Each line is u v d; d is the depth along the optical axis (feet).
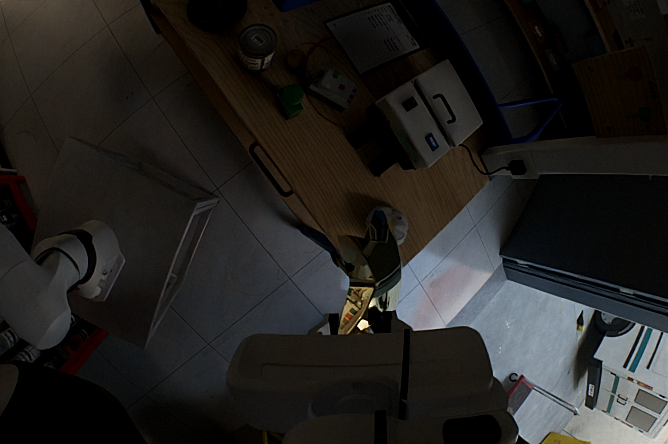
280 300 4.802
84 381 0.201
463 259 6.055
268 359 0.637
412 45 1.983
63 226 1.731
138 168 3.398
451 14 5.284
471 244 6.087
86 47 3.084
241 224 4.447
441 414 0.468
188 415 4.436
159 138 3.842
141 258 2.015
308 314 4.999
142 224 1.992
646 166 0.985
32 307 0.796
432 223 2.234
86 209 1.801
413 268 5.612
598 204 4.633
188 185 3.698
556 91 5.653
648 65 0.707
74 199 1.750
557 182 6.074
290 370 0.606
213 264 4.367
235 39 1.582
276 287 4.753
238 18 1.536
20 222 2.755
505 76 6.010
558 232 5.265
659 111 0.787
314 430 0.364
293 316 4.912
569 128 5.822
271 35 1.427
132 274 1.998
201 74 3.302
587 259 4.254
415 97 1.674
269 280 4.701
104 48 3.224
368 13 1.833
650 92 0.783
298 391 0.499
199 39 1.503
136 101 3.615
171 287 3.373
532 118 6.506
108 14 3.100
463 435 0.335
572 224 5.030
